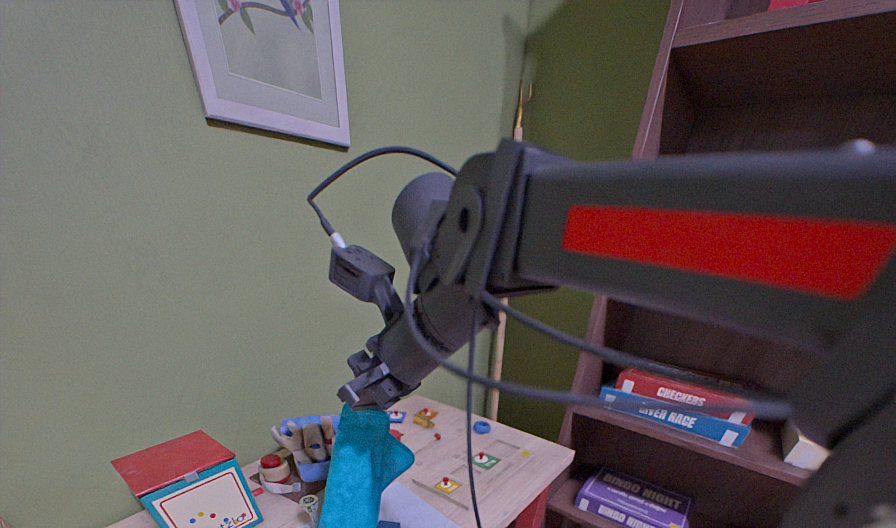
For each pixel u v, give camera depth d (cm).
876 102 55.0
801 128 61.5
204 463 48.2
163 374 56.0
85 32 34.9
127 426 55.2
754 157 9.8
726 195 10.5
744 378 88.1
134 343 51.2
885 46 42.8
